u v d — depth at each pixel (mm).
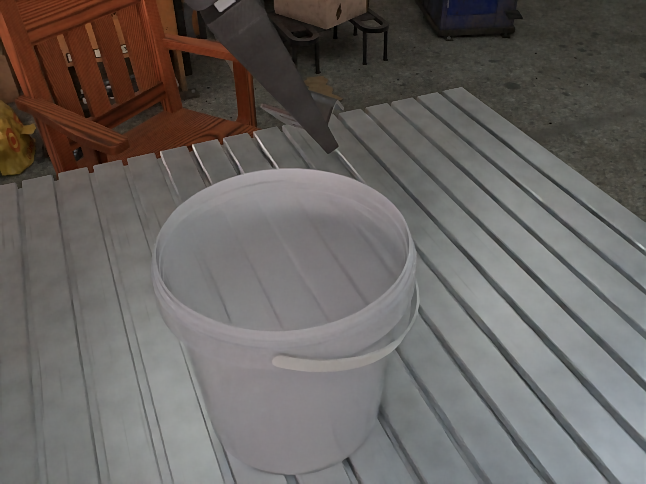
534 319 699
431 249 795
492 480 550
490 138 1006
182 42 1851
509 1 3551
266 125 2872
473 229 825
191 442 584
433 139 1007
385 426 609
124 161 1774
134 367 656
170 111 1990
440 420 613
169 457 573
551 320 697
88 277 764
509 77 3224
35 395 643
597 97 3037
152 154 983
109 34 1730
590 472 555
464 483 549
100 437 604
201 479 555
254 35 307
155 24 1839
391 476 555
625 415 600
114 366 656
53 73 1615
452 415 603
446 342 677
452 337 680
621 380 632
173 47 1869
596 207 858
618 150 2658
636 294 727
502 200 874
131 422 602
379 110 1085
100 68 2909
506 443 579
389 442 581
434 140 1005
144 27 1842
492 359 655
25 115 2983
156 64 1903
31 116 2974
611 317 699
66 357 666
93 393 644
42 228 841
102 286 751
